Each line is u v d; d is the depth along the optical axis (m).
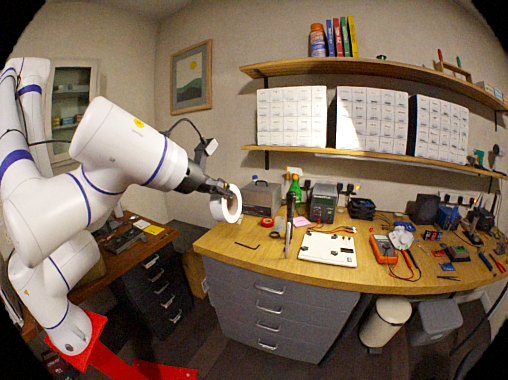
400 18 0.494
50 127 0.474
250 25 0.841
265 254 0.587
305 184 0.956
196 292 1.238
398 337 0.706
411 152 0.619
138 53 1.018
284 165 1.032
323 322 0.527
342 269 0.486
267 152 1.045
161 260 0.870
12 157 0.075
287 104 0.757
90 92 0.658
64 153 0.587
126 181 0.236
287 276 0.506
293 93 0.731
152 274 0.803
